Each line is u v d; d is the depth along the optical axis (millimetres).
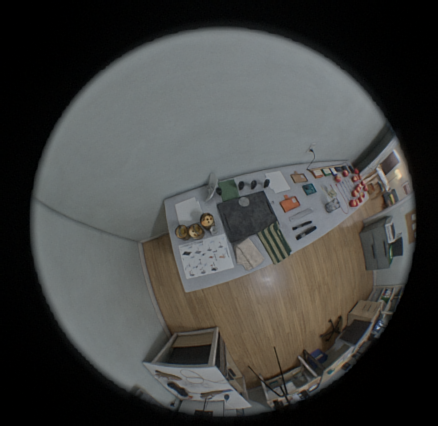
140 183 590
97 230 733
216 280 668
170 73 154
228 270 684
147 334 760
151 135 367
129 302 813
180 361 608
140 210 830
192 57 113
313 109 360
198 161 627
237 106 363
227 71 195
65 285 206
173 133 407
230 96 310
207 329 1135
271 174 866
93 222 632
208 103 324
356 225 1482
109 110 160
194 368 442
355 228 1466
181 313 1225
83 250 505
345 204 795
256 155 715
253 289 1312
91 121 137
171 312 1224
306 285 1278
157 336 873
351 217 1534
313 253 1401
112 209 649
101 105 116
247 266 680
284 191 827
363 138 503
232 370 844
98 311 402
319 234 726
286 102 344
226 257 706
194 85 232
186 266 693
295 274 1336
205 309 1248
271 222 742
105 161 337
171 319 1191
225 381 379
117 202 621
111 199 566
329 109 324
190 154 559
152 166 526
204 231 754
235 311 1234
